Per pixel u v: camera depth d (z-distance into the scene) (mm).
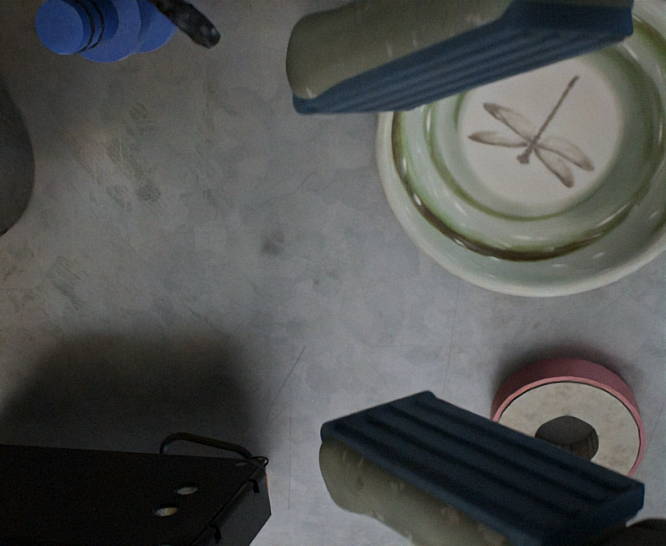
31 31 271
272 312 297
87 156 286
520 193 252
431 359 292
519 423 279
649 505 299
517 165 249
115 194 290
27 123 285
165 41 256
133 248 297
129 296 306
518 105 242
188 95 269
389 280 282
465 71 100
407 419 125
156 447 334
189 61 265
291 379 307
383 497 112
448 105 245
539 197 252
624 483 103
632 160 241
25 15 269
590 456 281
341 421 123
